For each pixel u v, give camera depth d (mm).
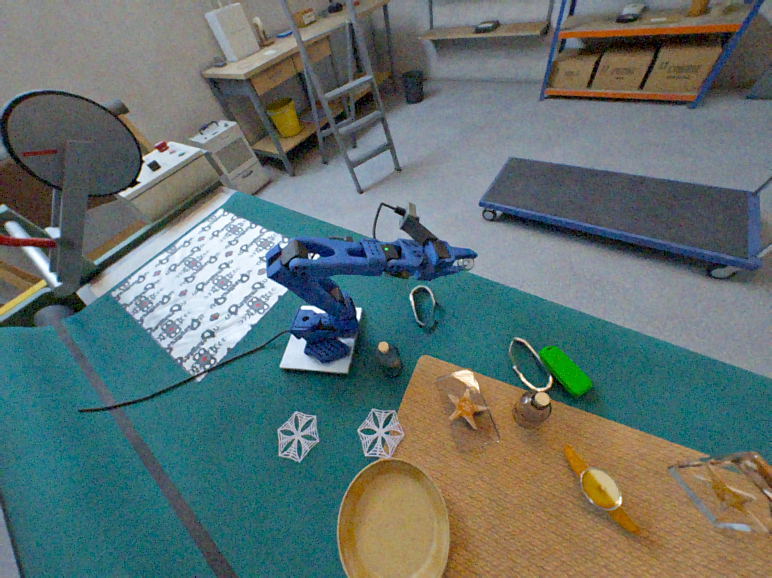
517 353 484
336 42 3215
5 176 1503
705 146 1958
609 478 342
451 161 2402
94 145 463
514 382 457
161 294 738
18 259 1863
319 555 371
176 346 625
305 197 2468
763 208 1573
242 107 2649
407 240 453
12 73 1599
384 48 3647
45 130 417
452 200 2090
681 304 1334
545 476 376
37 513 380
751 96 2174
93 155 466
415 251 430
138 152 510
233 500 427
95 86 1868
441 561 331
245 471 448
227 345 602
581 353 466
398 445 429
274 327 610
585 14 2481
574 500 357
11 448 446
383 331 556
